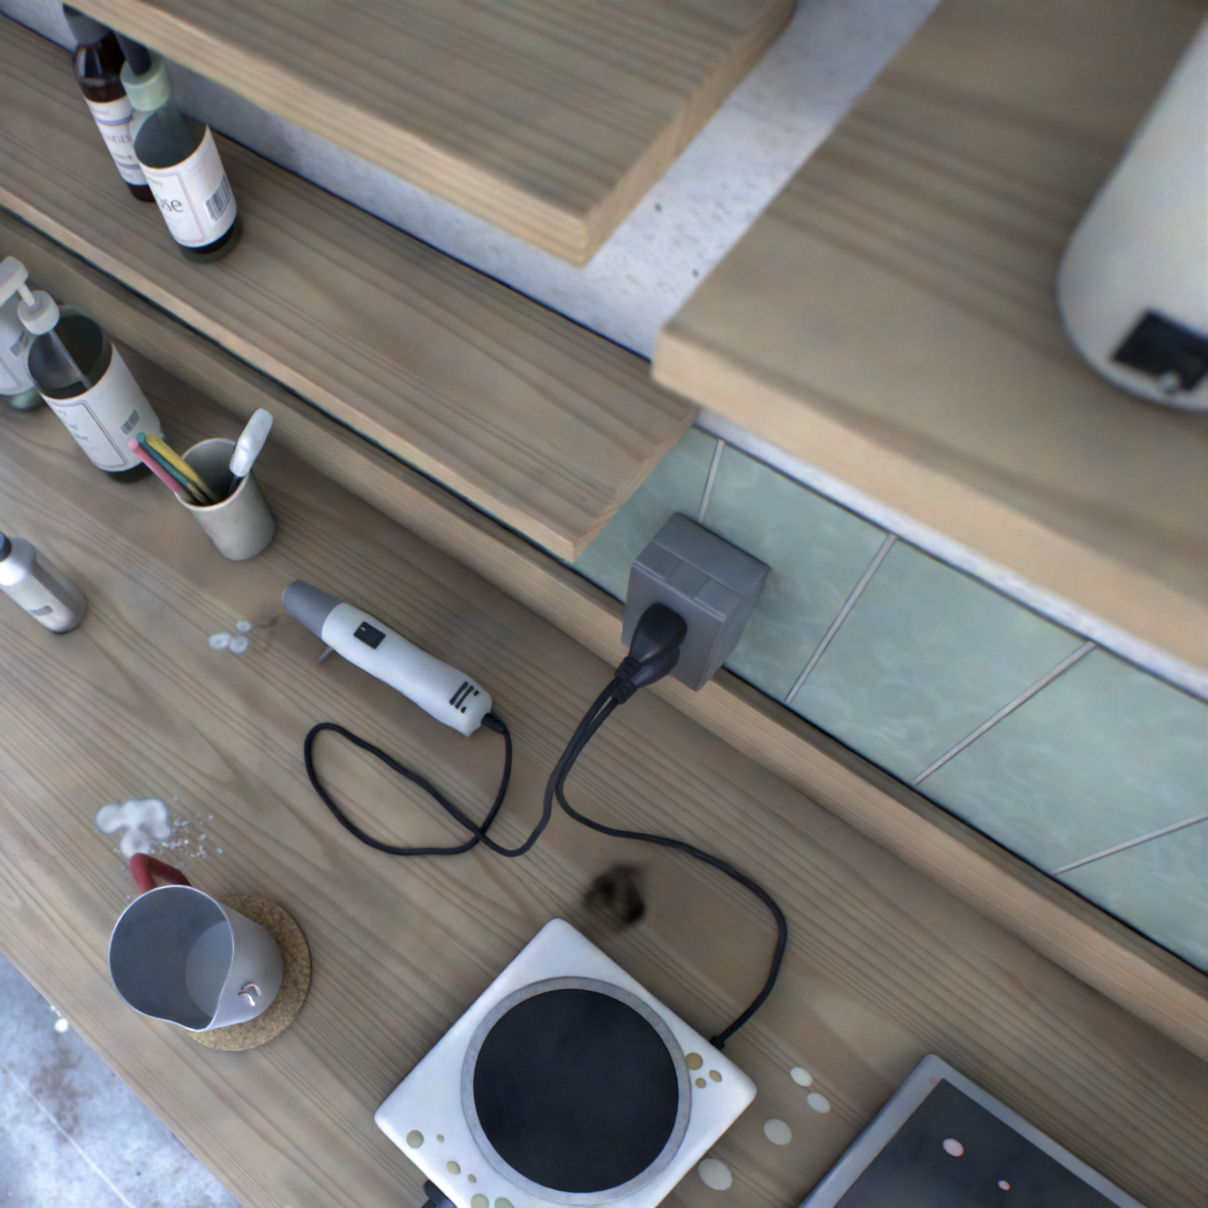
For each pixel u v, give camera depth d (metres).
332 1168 0.808
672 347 0.256
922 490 0.236
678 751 0.815
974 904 0.725
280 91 0.355
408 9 0.339
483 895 0.828
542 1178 0.697
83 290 1.006
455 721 0.811
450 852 0.837
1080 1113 0.689
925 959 0.735
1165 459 0.218
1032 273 0.234
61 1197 1.811
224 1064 0.850
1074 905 0.640
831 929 0.755
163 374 1.036
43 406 1.066
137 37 0.392
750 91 0.352
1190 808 0.497
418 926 0.835
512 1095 0.715
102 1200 1.790
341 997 0.838
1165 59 0.238
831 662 0.620
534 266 0.511
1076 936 0.656
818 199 0.252
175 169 0.528
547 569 0.783
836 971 0.748
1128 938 0.629
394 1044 0.818
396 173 0.346
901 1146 0.690
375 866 0.856
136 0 0.373
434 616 0.896
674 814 0.804
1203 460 0.216
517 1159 0.704
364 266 0.564
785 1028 0.748
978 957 0.726
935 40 0.254
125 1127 1.811
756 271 0.252
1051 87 0.244
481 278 0.542
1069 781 0.548
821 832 0.773
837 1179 0.697
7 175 0.652
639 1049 0.701
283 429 0.931
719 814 0.795
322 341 0.559
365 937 0.845
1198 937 0.587
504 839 0.834
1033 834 0.619
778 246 0.252
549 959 0.742
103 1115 1.826
